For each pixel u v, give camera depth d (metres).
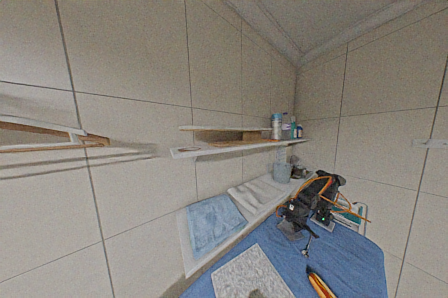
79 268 0.273
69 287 0.266
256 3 0.488
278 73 0.752
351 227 0.555
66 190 0.251
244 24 0.529
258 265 0.392
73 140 0.167
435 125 0.468
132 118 0.309
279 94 0.784
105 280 0.305
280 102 0.802
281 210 0.671
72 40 0.238
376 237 0.630
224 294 0.322
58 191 0.244
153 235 0.368
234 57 0.510
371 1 0.492
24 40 0.206
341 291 0.327
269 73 0.688
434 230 0.489
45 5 0.216
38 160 0.226
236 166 0.581
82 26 0.244
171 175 0.386
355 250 0.439
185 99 0.393
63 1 0.227
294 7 0.511
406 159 0.531
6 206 0.209
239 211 0.387
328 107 0.762
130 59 0.296
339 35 0.653
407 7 0.491
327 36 0.669
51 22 0.221
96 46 0.259
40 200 0.231
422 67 0.481
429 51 0.466
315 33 0.647
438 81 0.456
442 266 0.480
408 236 0.544
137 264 0.348
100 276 0.298
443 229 0.472
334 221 0.582
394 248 0.581
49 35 0.221
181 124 0.392
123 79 0.291
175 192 0.400
